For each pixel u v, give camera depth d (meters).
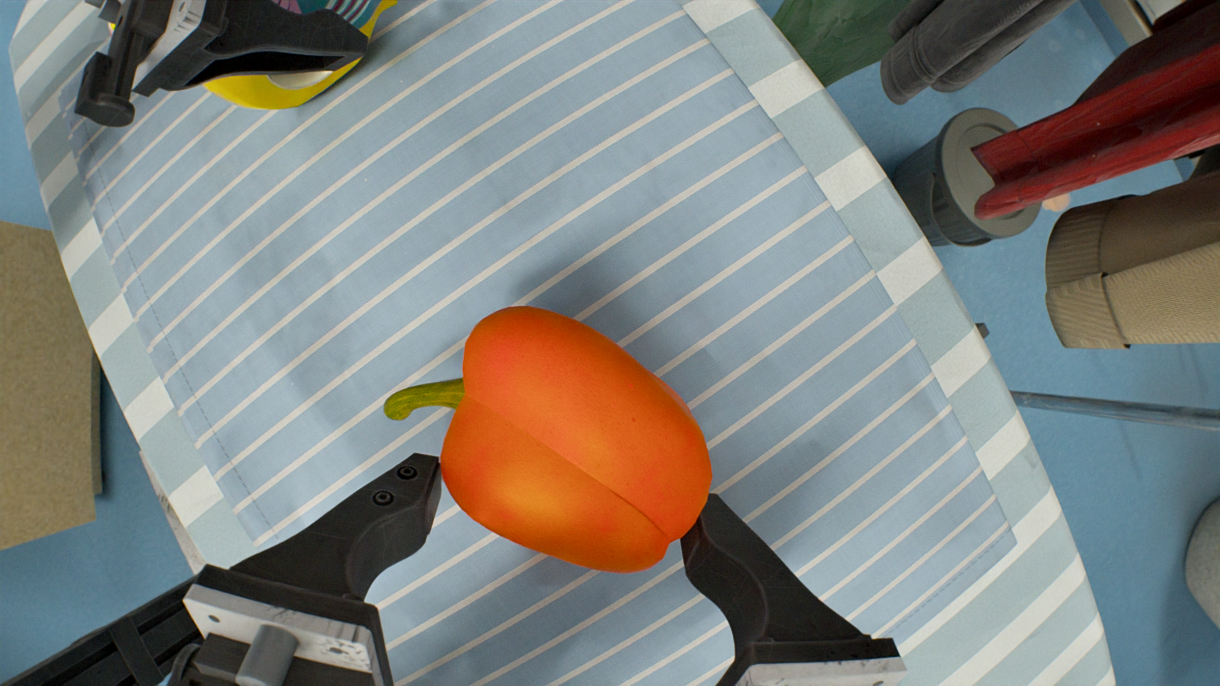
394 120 0.212
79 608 1.052
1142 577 1.160
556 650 0.210
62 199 0.208
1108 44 1.180
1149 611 1.160
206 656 0.088
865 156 0.222
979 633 0.220
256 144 0.209
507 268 0.212
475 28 0.214
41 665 0.229
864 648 0.112
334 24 0.157
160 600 0.357
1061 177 0.257
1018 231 0.888
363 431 0.209
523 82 0.214
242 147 0.209
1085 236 0.289
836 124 0.221
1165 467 1.167
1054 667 0.222
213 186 0.208
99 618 1.055
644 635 0.212
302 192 0.210
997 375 0.224
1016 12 0.196
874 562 0.216
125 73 0.096
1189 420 0.406
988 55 0.267
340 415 0.209
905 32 0.304
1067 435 1.153
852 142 0.221
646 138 0.215
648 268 0.214
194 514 0.208
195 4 0.098
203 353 0.207
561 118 0.214
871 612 0.215
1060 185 0.258
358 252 0.210
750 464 0.214
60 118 0.208
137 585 1.064
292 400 0.208
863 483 0.216
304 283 0.209
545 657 0.210
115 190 0.206
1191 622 1.168
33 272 0.794
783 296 0.216
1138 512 1.161
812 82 0.222
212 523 0.209
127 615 0.317
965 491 0.217
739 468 0.214
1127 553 1.158
